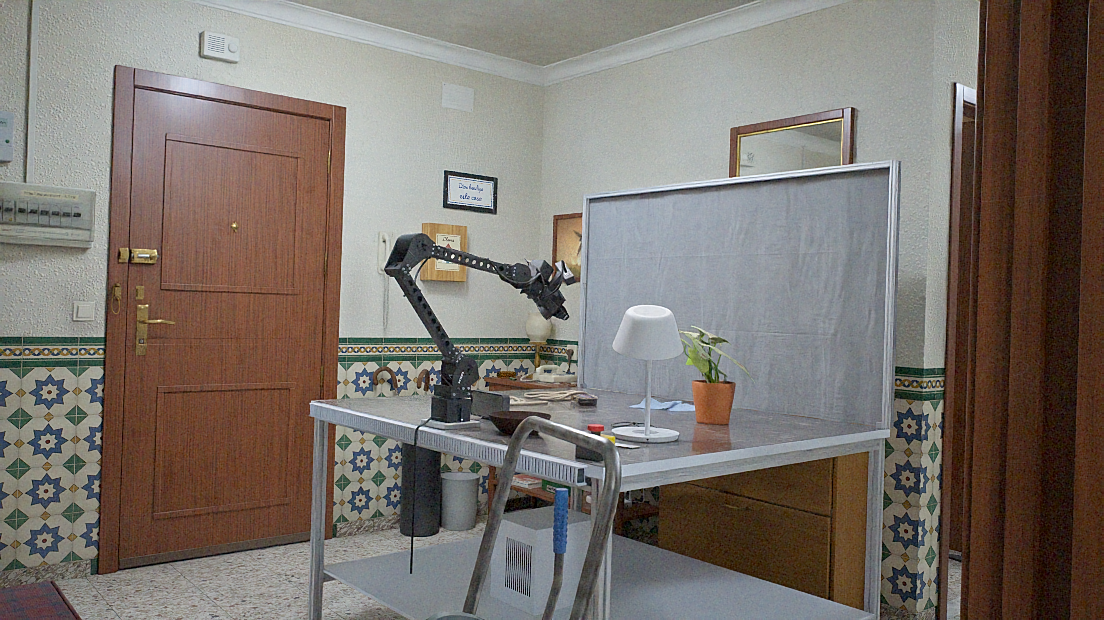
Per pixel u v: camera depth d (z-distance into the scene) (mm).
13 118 3358
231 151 3952
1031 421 780
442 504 4542
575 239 4831
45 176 3481
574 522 2778
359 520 4382
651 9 3969
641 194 3685
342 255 4303
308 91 4175
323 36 4218
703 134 4141
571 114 4898
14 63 3407
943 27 3318
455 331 4732
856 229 2929
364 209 4374
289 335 4142
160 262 3767
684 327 3485
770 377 3158
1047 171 779
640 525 4394
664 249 3571
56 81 3500
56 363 3519
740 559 3553
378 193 4422
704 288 3410
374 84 4396
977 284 838
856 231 2929
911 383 3307
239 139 3974
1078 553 719
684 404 3201
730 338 3305
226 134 3936
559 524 1218
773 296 3161
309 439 4215
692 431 2592
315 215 4213
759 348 3206
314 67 4192
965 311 4430
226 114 3934
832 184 2998
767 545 3453
